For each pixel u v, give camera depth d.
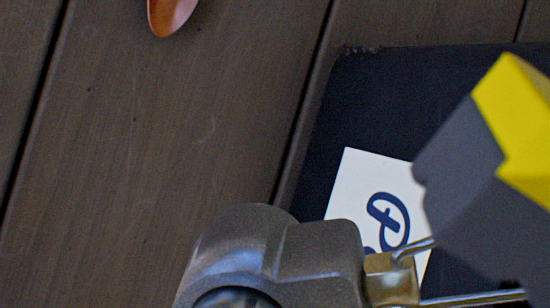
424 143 0.338
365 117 0.377
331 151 0.393
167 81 0.375
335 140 0.392
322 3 0.410
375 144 0.365
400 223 0.337
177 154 0.383
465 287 0.298
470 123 0.078
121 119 0.367
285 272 0.134
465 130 0.078
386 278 0.135
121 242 0.375
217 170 0.394
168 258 0.387
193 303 0.137
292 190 0.416
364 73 0.386
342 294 0.132
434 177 0.078
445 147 0.080
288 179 0.414
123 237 0.375
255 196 0.406
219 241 0.141
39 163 0.352
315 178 0.398
